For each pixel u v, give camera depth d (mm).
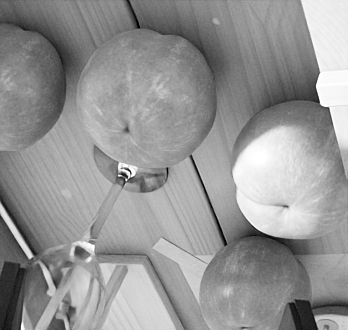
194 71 414
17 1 475
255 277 501
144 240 601
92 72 417
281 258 513
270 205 423
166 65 406
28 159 581
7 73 437
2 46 446
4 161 593
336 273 553
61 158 567
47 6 470
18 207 629
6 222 624
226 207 543
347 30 186
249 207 432
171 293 640
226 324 515
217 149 507
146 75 404
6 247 635
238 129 489
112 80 407
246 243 526
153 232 591
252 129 423
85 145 548
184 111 408
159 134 411
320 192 405
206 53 456
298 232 430
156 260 614
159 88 403
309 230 425
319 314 570
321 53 194
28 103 444
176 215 568
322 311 573
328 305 582
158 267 620
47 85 451
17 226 650
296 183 404
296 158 402
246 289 498
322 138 406
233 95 471
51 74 455
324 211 412
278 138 407
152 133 411
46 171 583
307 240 539
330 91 192
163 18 448
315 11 186
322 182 403
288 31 425
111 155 438
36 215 628
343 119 206
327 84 191
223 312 509
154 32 436
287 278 507
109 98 409
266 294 498
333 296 572
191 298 635
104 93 409
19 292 220
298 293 511
